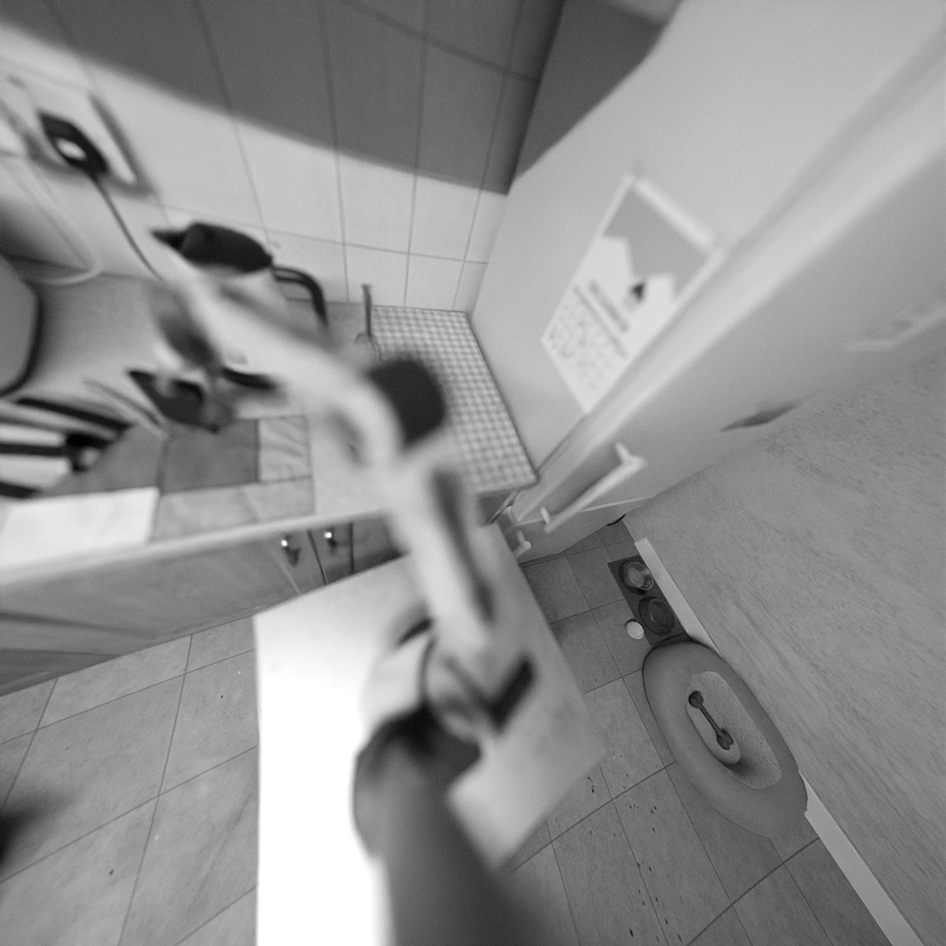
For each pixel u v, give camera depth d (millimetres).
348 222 766
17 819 979
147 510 529
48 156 604
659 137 464
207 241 548
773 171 368
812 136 347
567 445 672
